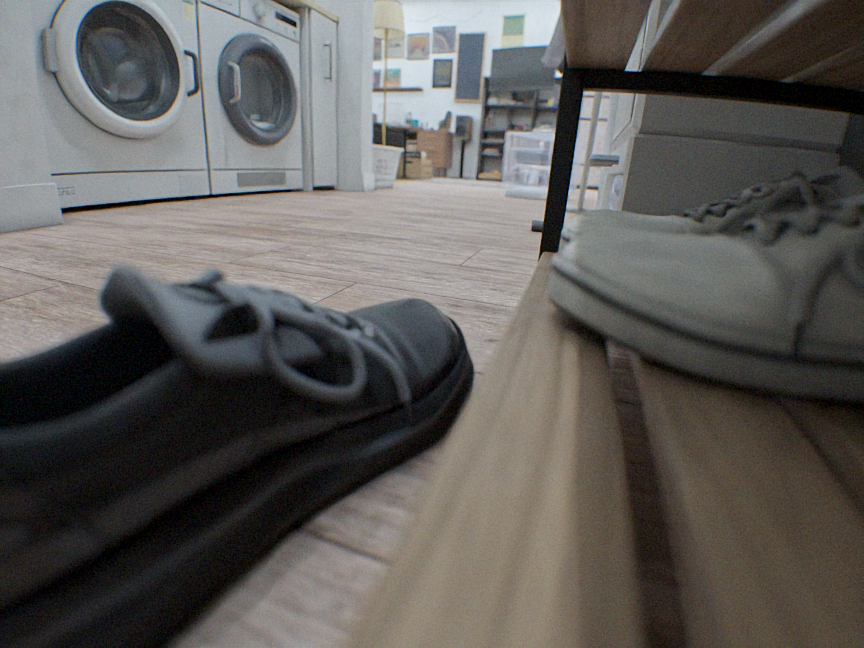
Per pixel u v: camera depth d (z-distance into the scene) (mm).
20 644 84
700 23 210
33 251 618
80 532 99
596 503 93
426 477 207
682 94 324
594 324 178
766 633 63
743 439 119
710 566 77
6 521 83
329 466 183
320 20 1865
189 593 129
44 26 877
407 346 227
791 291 139
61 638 93
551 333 194
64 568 96
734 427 125
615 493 97
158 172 1303
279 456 163
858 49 213
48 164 838
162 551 119
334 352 184
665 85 322
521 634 64
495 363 161
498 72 5419
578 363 165
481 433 117
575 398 139
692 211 279
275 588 144
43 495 90
